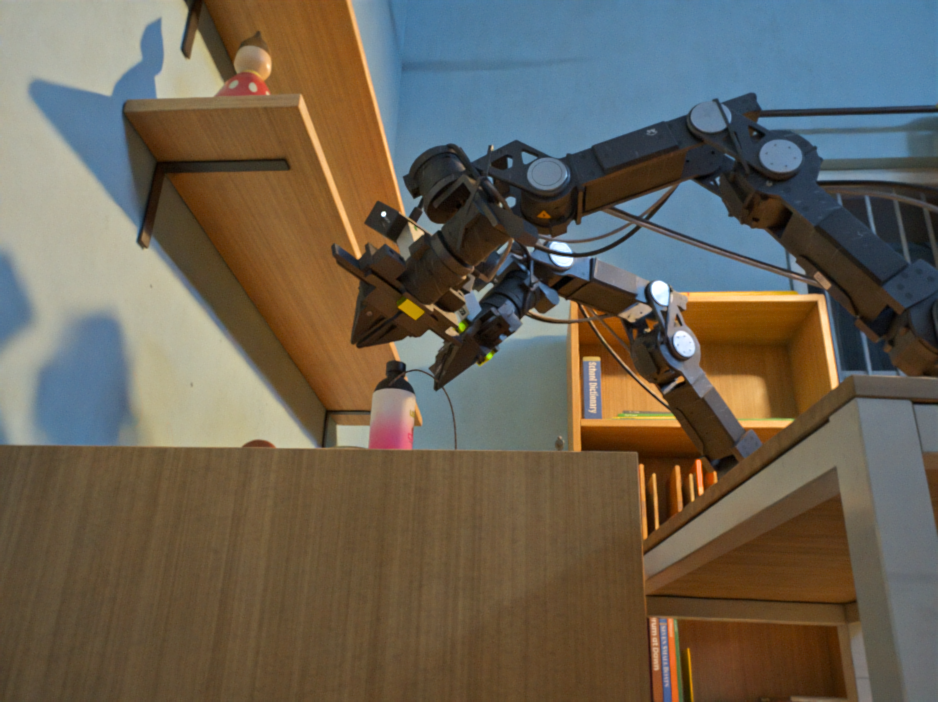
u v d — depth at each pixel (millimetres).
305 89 1290
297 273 1240
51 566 604
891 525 460
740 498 677
